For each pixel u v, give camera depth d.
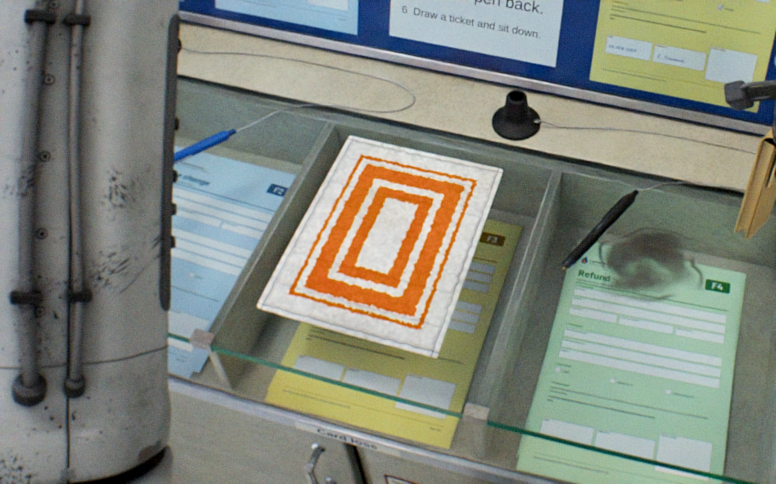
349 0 1.191
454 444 0.957
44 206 0.349
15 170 0.347
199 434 1.094
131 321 0.369
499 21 1.158
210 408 1.026
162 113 0.396
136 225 0.375
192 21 1.246
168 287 0.396
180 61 1.203
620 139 1.134
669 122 1.158
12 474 0.333
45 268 0.347
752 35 1.095
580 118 1.157
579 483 0.925
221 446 1.102
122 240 0.367
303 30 1.225
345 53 1.226
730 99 0.761
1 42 0.354
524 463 0.938
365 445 0.966
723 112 1.144
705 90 1.137
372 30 1.202
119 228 0.366
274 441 1.043
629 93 1.161
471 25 1.168
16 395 0.332
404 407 0.981
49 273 0.348
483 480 0.968
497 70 1.187
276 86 1.176
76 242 0.350
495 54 1.178
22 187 0.340
